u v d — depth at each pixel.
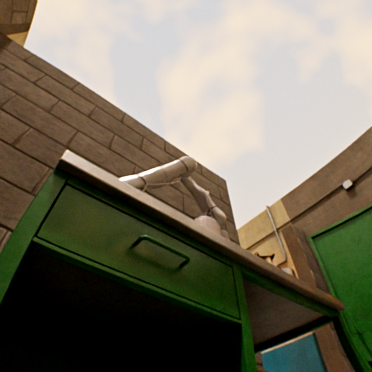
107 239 0.480
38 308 0.552
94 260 0.437
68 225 0.448
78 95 1.756
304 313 0.915
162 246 0.510
